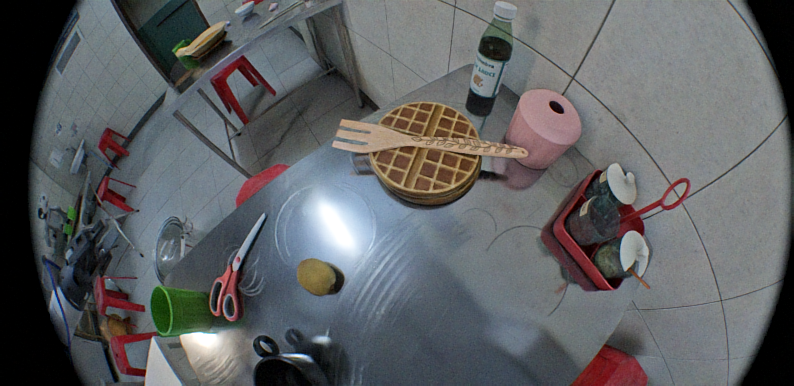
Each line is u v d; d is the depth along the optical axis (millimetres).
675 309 254
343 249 320
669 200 237
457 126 357
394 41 702
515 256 308
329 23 1047
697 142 150
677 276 245
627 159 296
